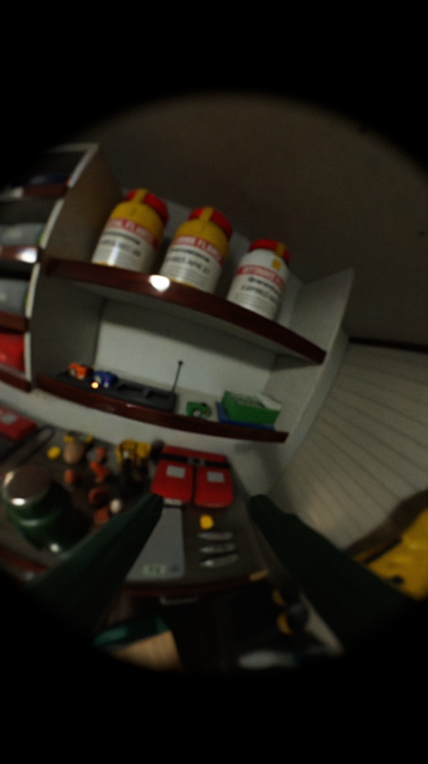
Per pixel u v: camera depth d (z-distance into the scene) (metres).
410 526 0.156
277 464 0.848
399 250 0.158
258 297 0.314
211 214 0.230
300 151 0.090
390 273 0.225
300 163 0.113
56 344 0.241
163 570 0.203
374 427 0.457
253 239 0.405
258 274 0.300
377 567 0.159
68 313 0.250
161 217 0.243
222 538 0.338
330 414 0.699
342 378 0.677
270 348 0.517
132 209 0.178
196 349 0.515
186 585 0.190
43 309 0.174
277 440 0.410
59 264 0.149
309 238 0.295
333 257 0.310
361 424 0.519
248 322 0.281
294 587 0.368
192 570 0.232
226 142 0.105
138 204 0.181
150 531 0.051
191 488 0.437
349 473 0.492
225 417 0.402
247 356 0.568
